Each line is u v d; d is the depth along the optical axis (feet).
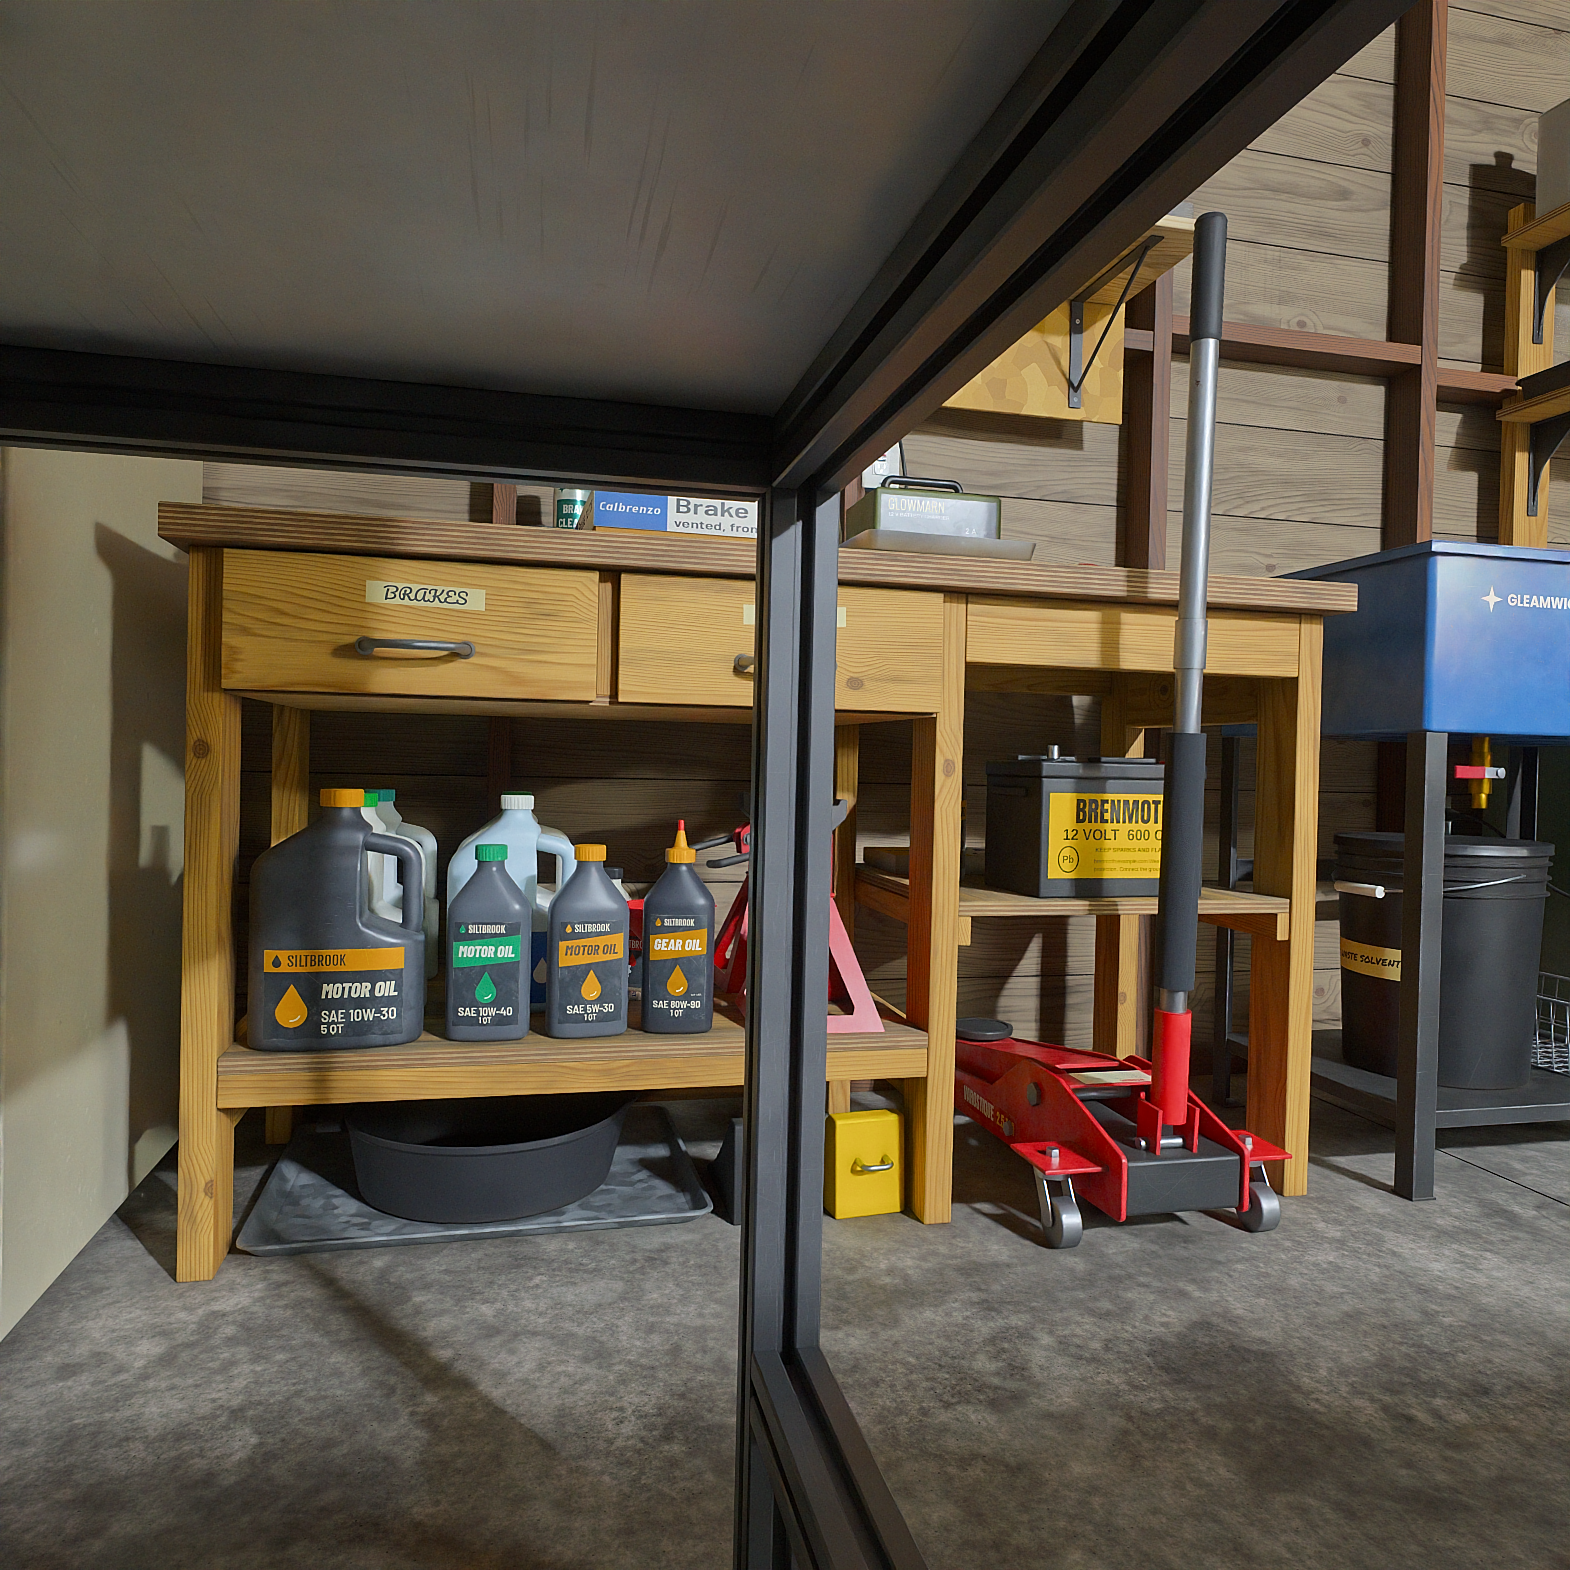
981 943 7.090
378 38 1.110
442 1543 2.756
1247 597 4.882
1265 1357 3.723
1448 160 7.802
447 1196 4.555
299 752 5.517
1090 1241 4.603
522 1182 4.616
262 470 6.073
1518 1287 4.278
